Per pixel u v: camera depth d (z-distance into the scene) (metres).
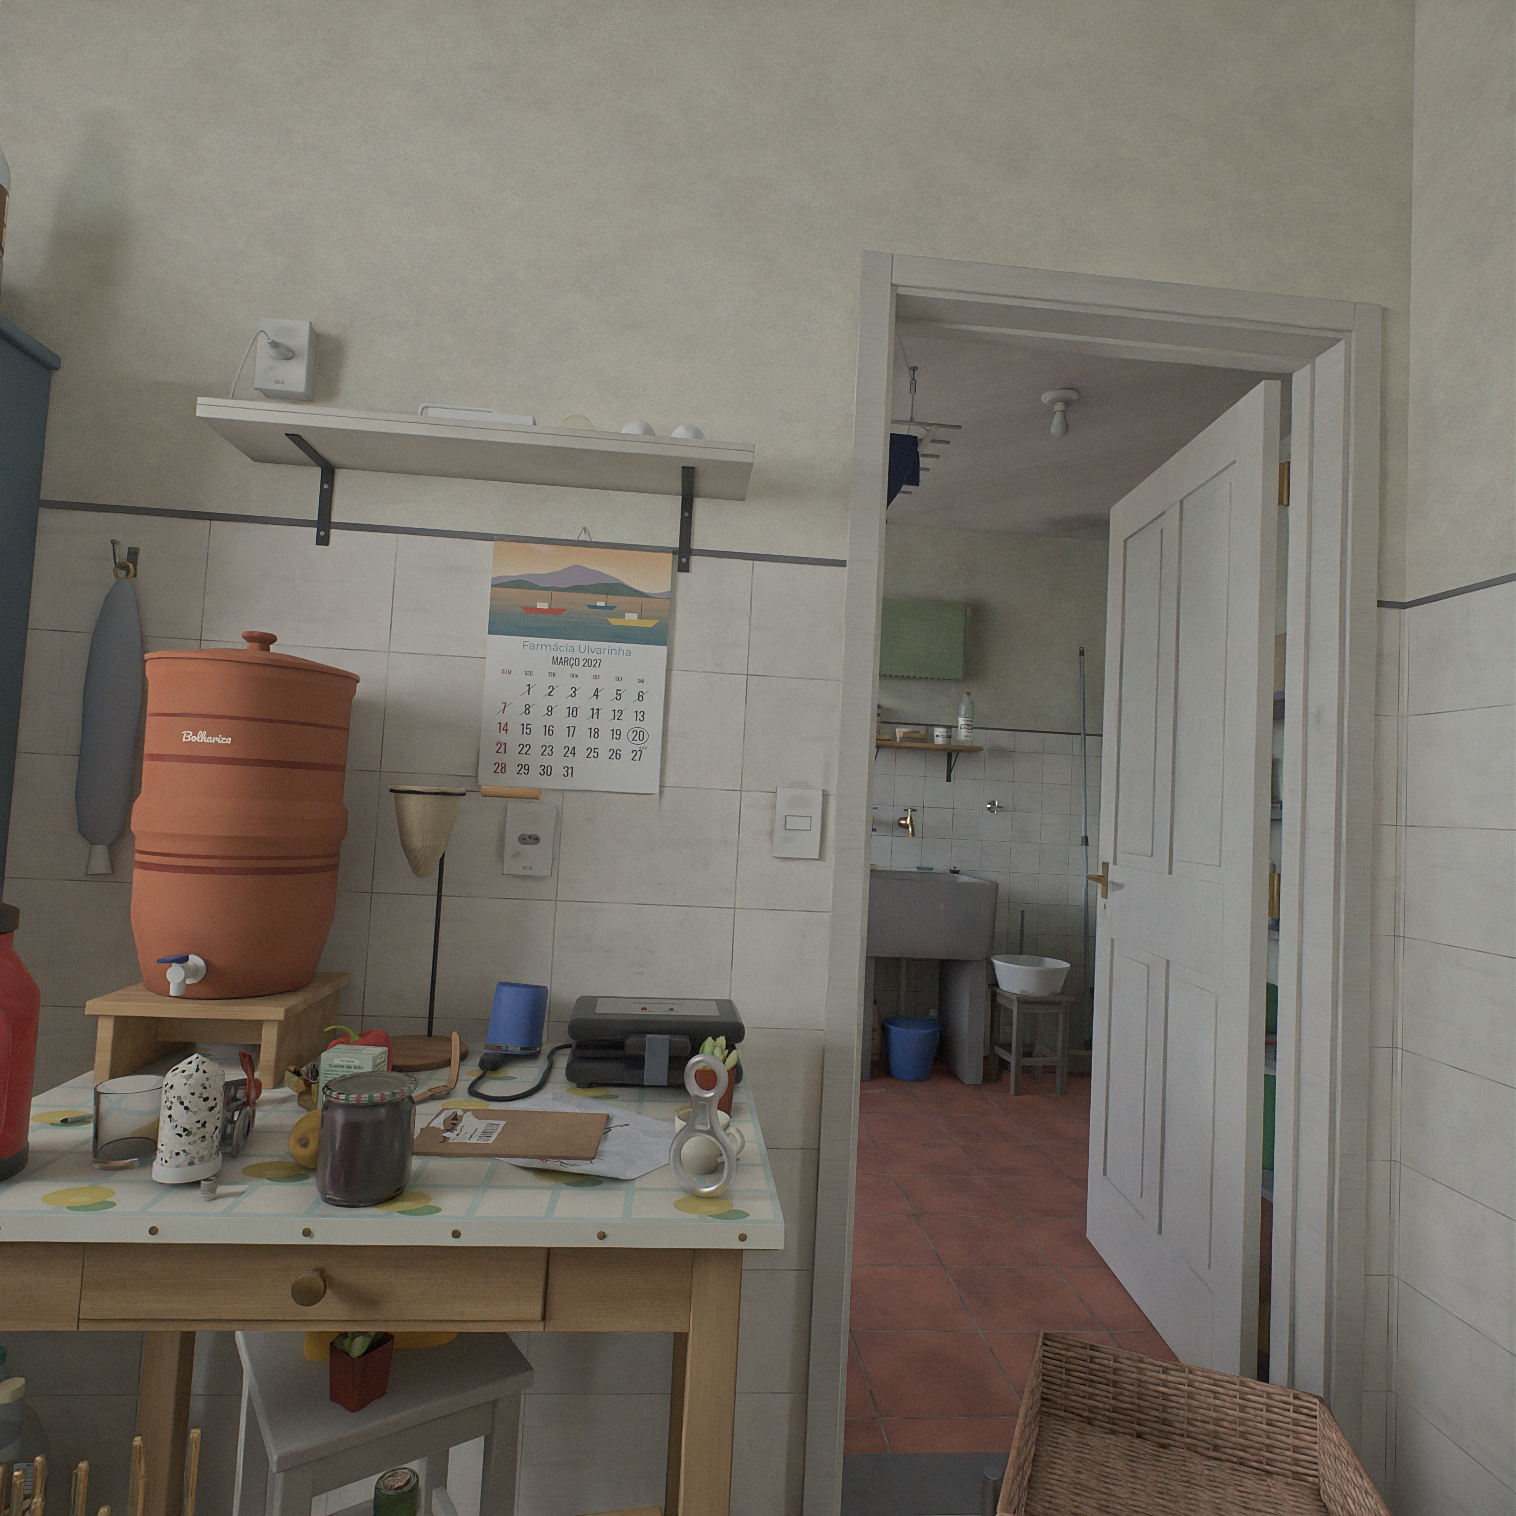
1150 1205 2.252
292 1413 1.087
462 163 1.620
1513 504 1.523
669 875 1.595
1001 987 4.116
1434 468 1.690
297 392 1.537
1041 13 1.730
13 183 1.552
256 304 1.578
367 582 1.573
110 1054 1.228
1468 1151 1.538
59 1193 0.910
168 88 1.581
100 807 1.478
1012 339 1.800
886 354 1.661
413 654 1.574
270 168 1.590
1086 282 1.702
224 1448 1.490
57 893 1.506
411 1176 0.991
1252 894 1.867
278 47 1.601
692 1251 0.957
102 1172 0.962
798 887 1.614
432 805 1.407
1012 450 3.670
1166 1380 1.171
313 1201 0.921
